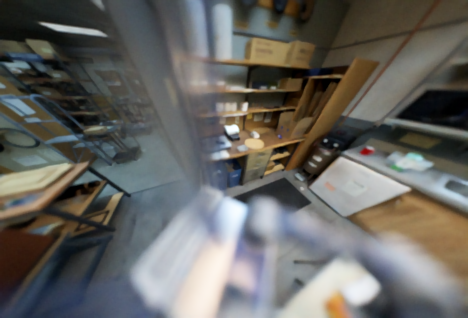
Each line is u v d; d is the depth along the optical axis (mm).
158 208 1498
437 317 220
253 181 1932
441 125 799
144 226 1309
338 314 423
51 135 1769
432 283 197
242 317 190
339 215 1449
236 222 524
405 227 966
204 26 188
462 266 770
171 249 395
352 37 1301
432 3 872
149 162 58
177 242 413
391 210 1020
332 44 1480
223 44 867
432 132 990
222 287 334
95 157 2396
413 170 989
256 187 1821
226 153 1200
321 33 1334
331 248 261
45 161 1855
